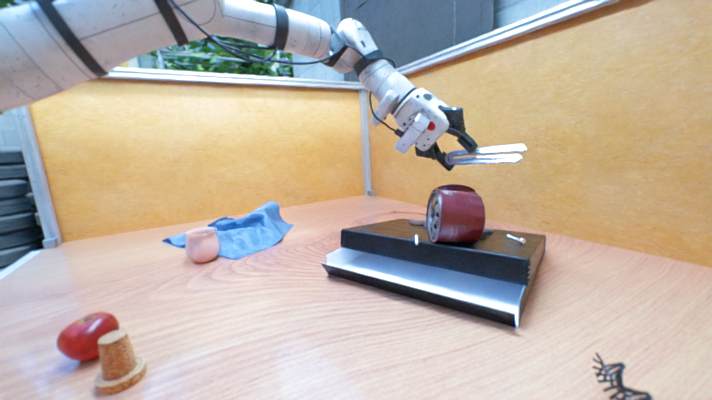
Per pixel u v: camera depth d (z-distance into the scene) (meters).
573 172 0.754
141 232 1.081
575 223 0.767
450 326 0.440
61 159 0.978
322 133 1.430
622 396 0.289
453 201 0.521
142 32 0.385
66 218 1.004
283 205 1.380
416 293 0.504
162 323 0.491
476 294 0.523
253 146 1.278
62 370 0.394
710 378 0.325
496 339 0.407
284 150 1.348
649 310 0.452
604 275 0.568
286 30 0.522
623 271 0.580
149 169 1.102
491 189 0.963
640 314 0.443
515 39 0.831
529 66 0.809
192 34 0.422
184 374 0.375
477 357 0.375
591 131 0.709
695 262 0.592
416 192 1.279
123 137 1.051
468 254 0.509
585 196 0.739
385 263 0.678
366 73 0.615
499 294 0.519
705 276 0.543
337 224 1.039
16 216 3.438
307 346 0.414
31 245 3.613
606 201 0.704
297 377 0.359
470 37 1.126
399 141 0.610
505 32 0.829
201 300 0.560
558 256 0.667
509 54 0.851
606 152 0.690
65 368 0.398
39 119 0.940
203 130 1.174
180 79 1.089
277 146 1.330
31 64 0.337
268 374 0.367
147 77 1.040
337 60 0.620
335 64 0.631
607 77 0.669
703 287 0.507
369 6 1.618
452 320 0.455
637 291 0.506
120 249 0.896
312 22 0.550
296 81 1.311
